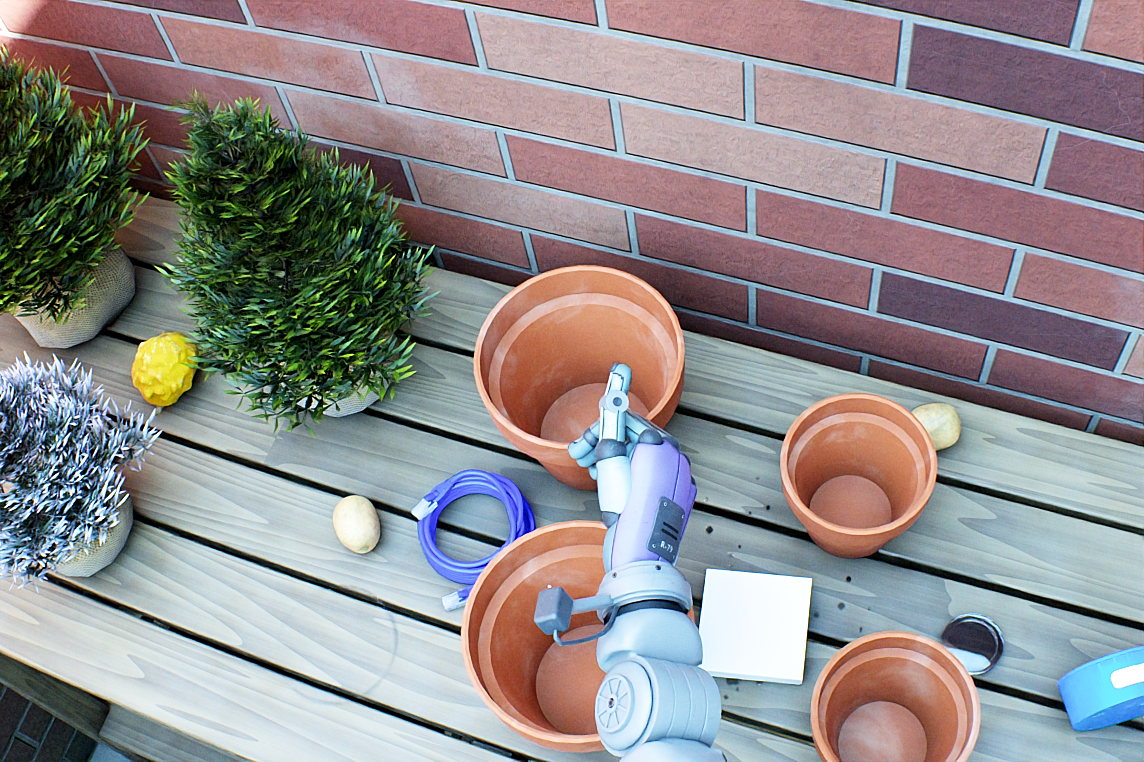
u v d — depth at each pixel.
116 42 1.240
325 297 1.086
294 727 1.106
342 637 1.145
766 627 1.086
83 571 1.176
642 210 1.173
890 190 1.025
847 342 1.237
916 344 1.197
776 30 0.920
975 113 0.916
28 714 1.790
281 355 1.100
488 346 1.122
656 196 1.147
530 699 1.067
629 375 0.945
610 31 0.984
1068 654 1.059
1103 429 1.202
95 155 1.248
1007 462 1.156
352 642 1.141
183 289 1.098
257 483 1.233
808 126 0.996
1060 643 1.065
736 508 1.165
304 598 1.168
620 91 1.042
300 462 1.239
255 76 1.207
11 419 1.045
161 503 1.233
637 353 1.180
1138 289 1.010
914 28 0.868
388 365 1.238
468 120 1.149
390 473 1.223
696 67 0.985
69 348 1.340
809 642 1.094
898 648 0.996
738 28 0.932
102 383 1.312
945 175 0.985
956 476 1.155
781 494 1.167
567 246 1.271
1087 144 0.898
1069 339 1.102
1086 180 0.929
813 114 0.982
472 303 1.309
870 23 0.880
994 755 1.025
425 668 1.122
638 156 1.107
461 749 1.081
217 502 1.227
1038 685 1.050
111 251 1.318
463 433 1.236
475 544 1.176
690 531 1.159
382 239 1.121
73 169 1.181
